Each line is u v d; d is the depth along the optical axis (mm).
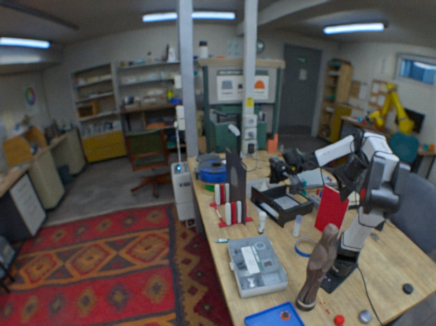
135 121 3667
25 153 1797
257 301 669
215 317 1407
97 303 1414
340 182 748
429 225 950
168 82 3429
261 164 1505
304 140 4664
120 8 1556
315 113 4719
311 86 4307
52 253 1772
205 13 2140
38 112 2540
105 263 1725
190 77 1256
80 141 3485
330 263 515
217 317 1408
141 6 1661
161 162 2424
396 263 794
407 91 2706
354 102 3920
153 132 2114
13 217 1667
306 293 601
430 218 941
